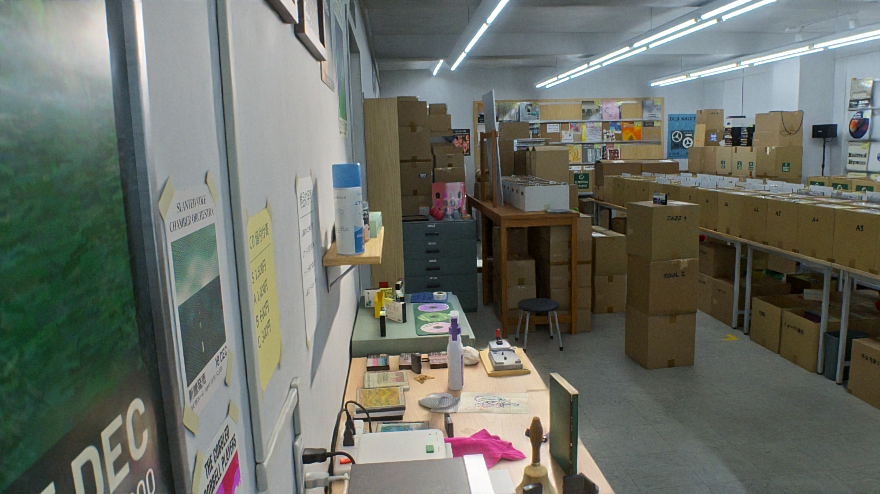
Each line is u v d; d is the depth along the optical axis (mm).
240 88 679
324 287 1382
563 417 1202
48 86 275
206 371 513
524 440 1355
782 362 4020
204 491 489
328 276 1423
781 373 3832
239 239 624
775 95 7149
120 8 355
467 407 1537
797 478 2624
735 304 4752
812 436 2993
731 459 2822
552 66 9435
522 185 4977
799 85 6709
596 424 3253
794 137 6474
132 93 366
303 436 950
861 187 5667
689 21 4331
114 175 342
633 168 7631
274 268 823
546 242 4850
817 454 2816
